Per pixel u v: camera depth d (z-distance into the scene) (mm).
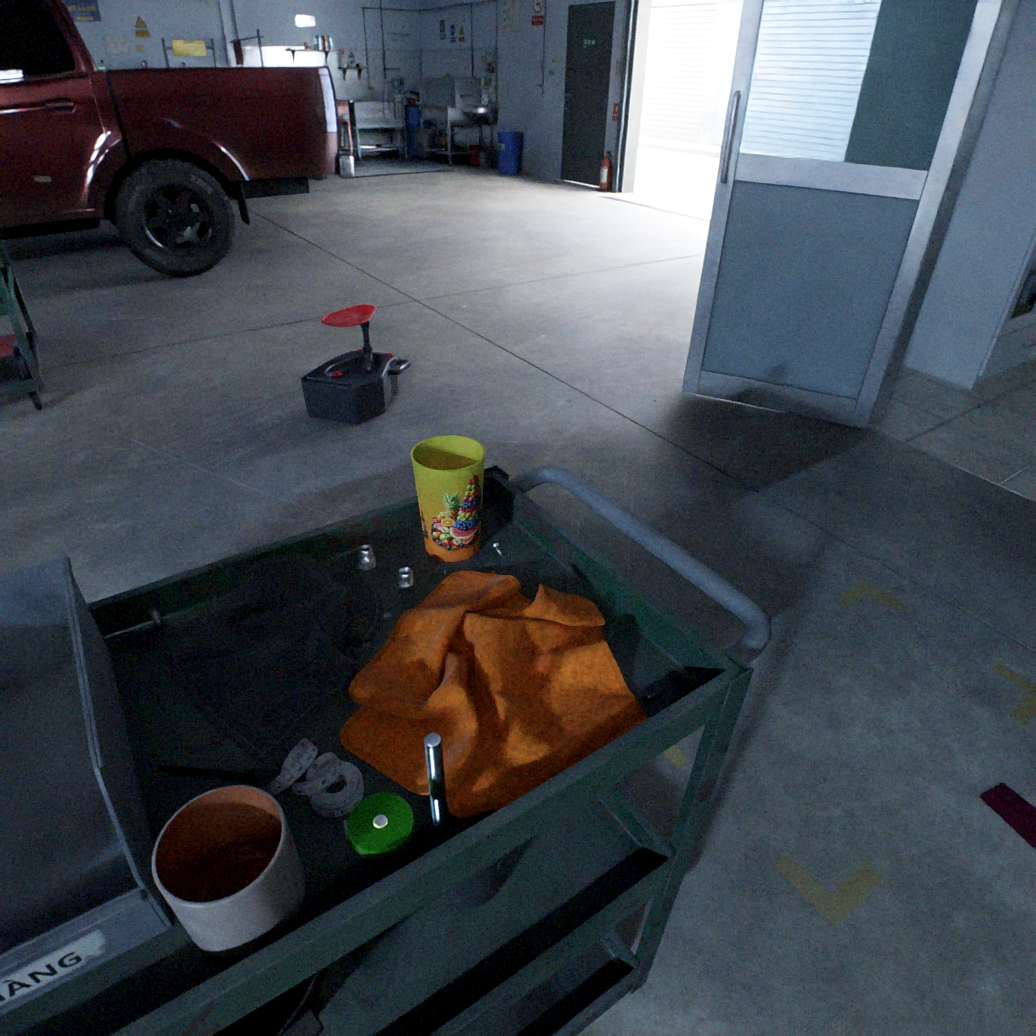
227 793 427
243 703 576
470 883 700
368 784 517
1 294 2482
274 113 4449
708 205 7596
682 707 538
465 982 679
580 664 604
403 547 774
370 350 2859
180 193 4674
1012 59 2611
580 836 818
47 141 3798
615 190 8130
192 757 532
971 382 3174
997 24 1974
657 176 9711
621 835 820
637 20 7151
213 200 4475
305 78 4437
